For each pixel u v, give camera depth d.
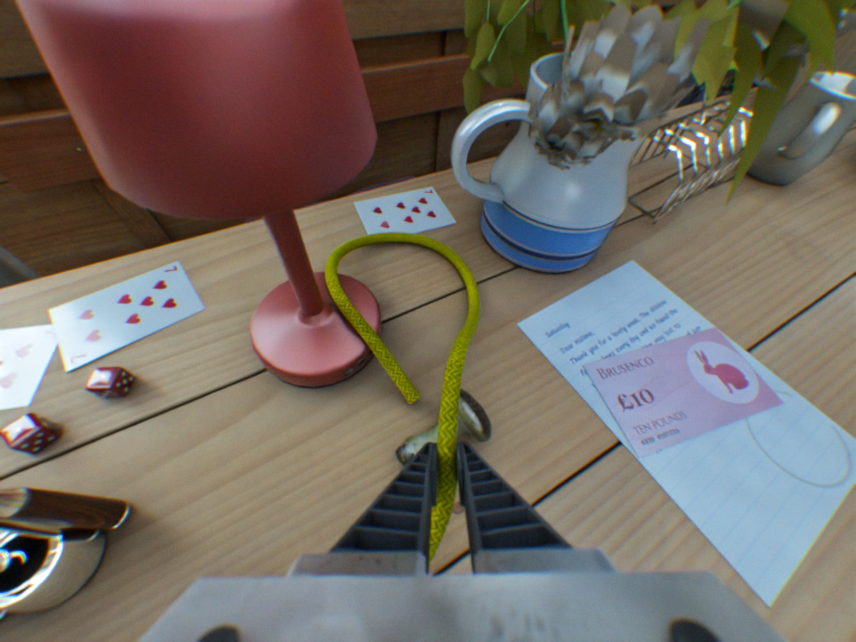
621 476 0.219
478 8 0.250
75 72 0.086
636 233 0.358
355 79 0.120
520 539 0.094
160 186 0.103
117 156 0.100
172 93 0.087
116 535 0.183
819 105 0.363
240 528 0.189
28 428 0.195
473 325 0.238
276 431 0.219
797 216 0.397
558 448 0.226
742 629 0.051
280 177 0.109
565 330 0.280
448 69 0.691
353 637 0.052
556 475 0.216
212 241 0.309
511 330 0.277
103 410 0.219
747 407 0.252
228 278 0.286
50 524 0.160
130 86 0.086
